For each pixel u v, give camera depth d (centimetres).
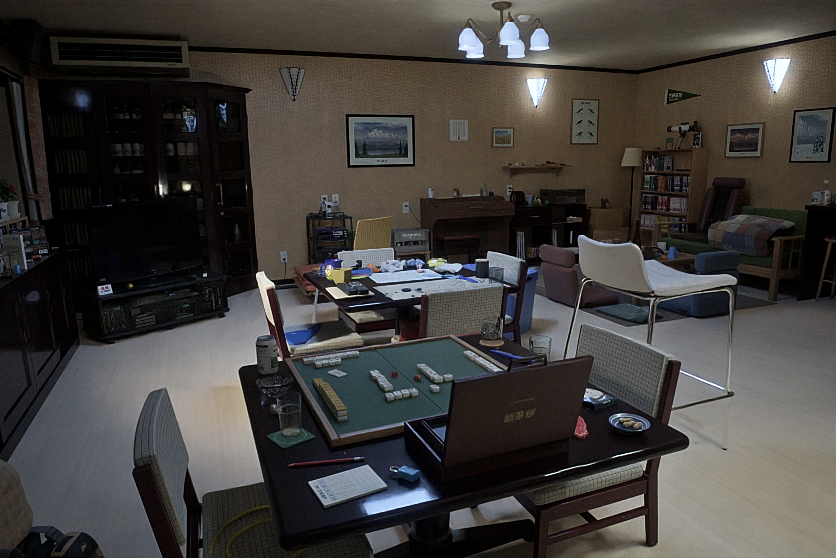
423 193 649.3
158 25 451.1
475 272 334.0
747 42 550.1
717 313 454.7
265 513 152.9
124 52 474.7
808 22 466.8
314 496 115.3
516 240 658.2
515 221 653.5
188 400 308.0
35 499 214.5
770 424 266.1
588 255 239.5
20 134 425.7
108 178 492.8
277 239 598.6
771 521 193.7
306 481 120.8
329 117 594.5
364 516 108.5
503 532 181.8
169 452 136.6
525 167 673.6
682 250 590.4
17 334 279.6
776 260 490.9
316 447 135.5
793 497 207.2
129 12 410.2
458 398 110.0
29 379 289.4
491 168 675.1
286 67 558.6
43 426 277.4
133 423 280.4
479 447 118.8
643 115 724.3
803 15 444.2
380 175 626.7
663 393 172.9
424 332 268.7
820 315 450.6
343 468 125.9
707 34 516.0
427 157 642.9
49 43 489.6
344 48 563.5
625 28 493.1
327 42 534.1
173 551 119.6
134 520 201.7
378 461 128.7
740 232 510.6
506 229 664.2
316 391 166.4
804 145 531.5
